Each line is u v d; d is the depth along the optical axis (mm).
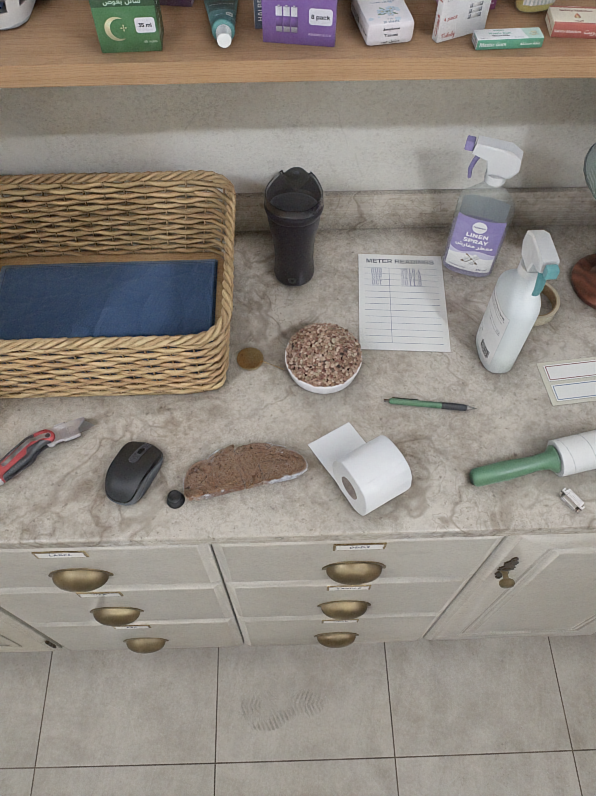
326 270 1146
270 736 1569
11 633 1396
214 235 1128
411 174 1116
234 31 661
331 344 987
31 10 700
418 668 1649
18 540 892
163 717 1591
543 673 1641
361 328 1078
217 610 1267
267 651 1671
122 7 624
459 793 1506
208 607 1245
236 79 671
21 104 981
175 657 1663
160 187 1053
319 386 978
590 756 1544
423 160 1092
